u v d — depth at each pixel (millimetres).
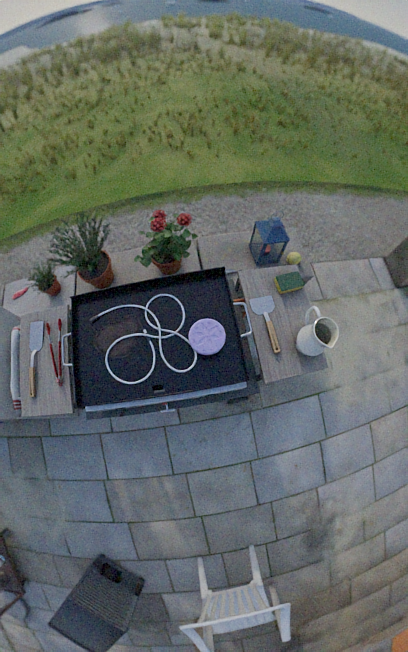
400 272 1853
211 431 1616
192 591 1229
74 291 1367
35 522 1338
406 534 1289
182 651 992
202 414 1649
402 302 1911
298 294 992
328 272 1973
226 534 1390
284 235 1193
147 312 900
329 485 1484
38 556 1236
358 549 1294
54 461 1511
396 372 1724
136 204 2170
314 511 1427
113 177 2305
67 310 967
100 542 1335
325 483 1494
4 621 901
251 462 1553
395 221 2211
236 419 1640
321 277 1957
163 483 1503
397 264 1869
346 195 2279
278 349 907
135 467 1532
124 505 1443
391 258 1931
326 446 1574
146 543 1355
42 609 1043
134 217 2119
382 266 2016
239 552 1342
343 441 1580
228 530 1400
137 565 1289
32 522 1335
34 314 960
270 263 1415
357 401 1664
